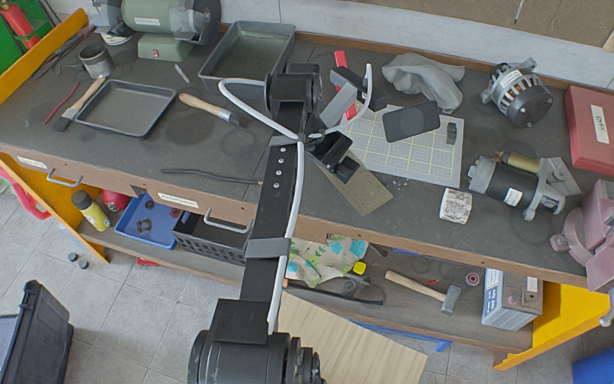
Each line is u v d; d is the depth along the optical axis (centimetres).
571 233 74.4
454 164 87.3
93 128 97.7
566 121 95.4
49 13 134.7
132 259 170.0
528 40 96.7
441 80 95.2
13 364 100.0
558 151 89.5
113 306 157.2
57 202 136.1
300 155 43.8
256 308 31.6
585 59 95.4
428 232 77.9
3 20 116.9
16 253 172.0
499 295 113.1
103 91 103.1
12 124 100.3
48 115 101.7
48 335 119.2
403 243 78.2
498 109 97.9
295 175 46.3
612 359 114.5
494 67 95.7
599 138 86.2
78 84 108.5
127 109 100.7
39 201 126.7
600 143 85.3
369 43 110.4
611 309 64.8
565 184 82.3
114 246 143.4
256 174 87.3
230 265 138.7
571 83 100.2
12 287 161.9
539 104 87.2
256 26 111.9
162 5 100.3
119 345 147.6
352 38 111.4
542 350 110.2
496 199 82.0
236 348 28.5
